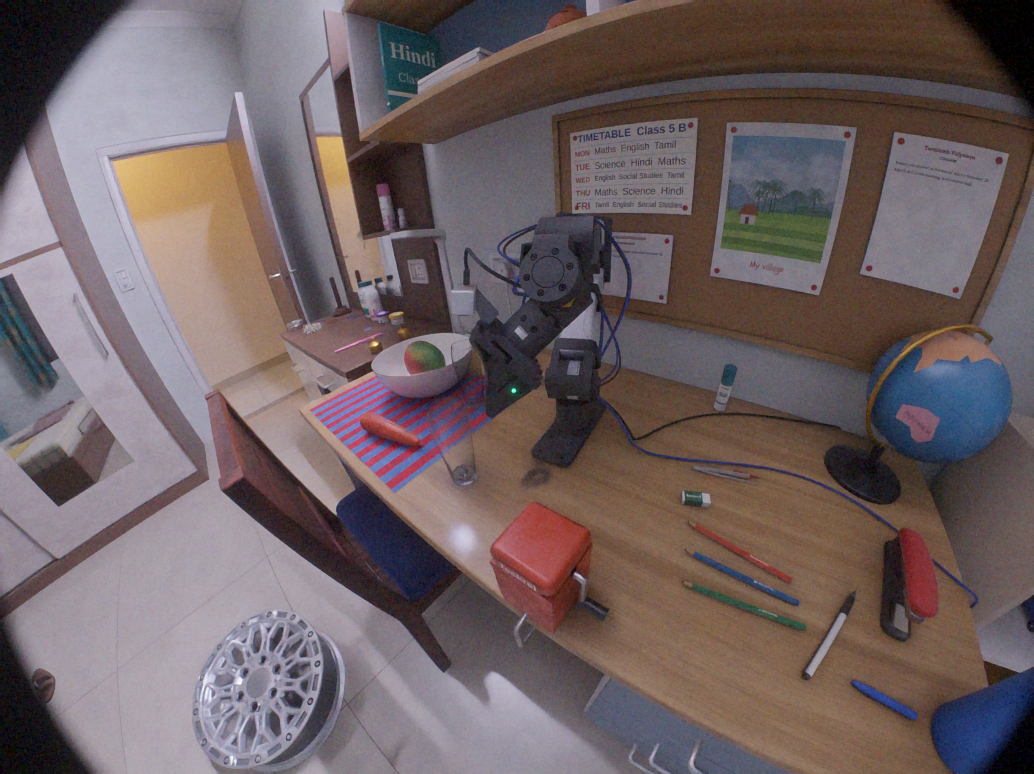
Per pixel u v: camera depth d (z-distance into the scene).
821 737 0.160
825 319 0.438
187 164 1.716
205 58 1.001
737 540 0.347
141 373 1.159
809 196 0.365
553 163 0.602
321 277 1.693
